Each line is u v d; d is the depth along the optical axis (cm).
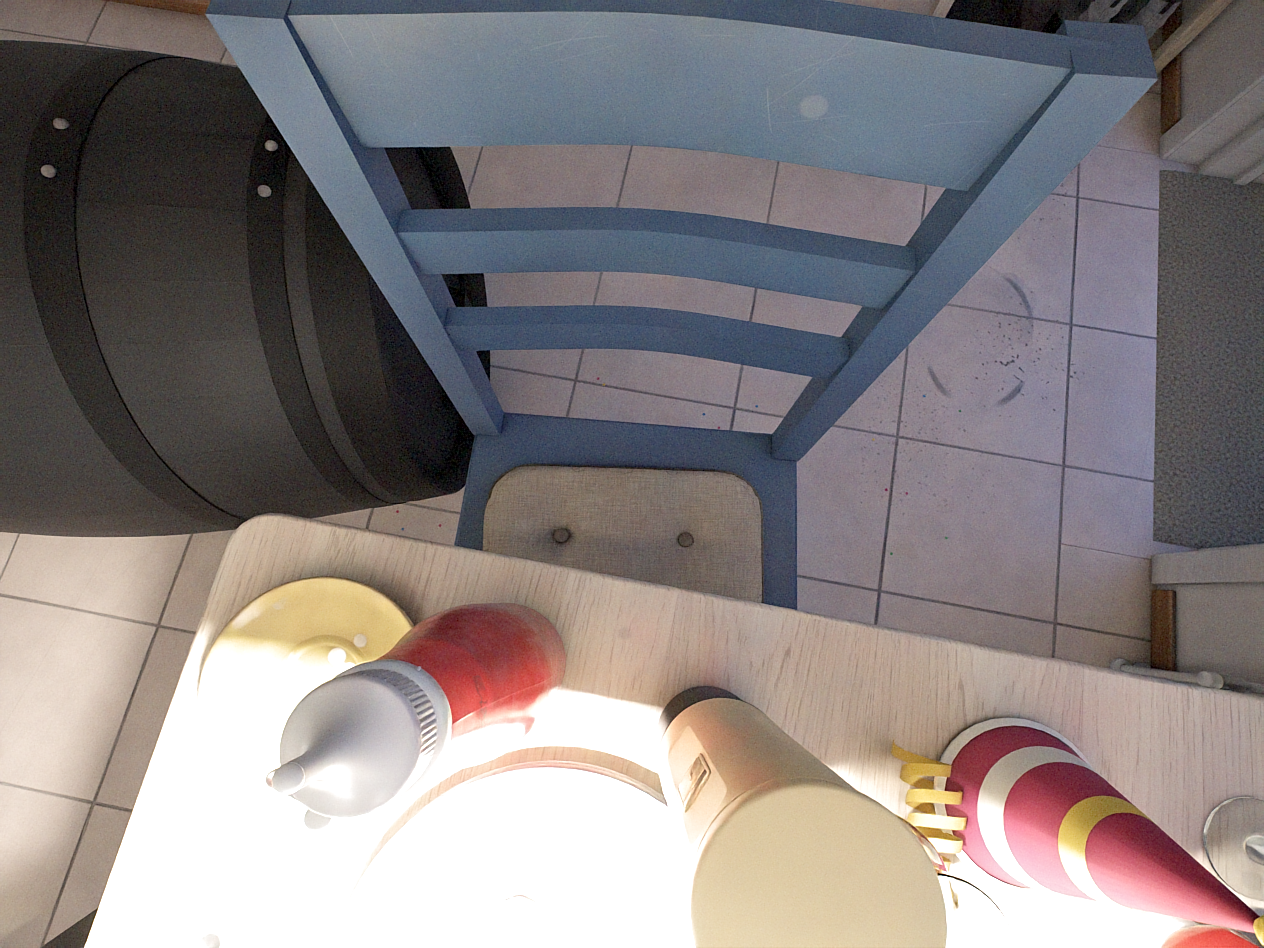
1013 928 36.3
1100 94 25.2
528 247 39.9
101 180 55.4
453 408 101.2
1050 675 39.4
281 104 29.1
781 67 27.0
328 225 58.5
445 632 25.3
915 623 111.9
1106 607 112.5
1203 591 104.1
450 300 49.6
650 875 34.6
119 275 55.9
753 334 48.4
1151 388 121.8
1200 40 130.1
